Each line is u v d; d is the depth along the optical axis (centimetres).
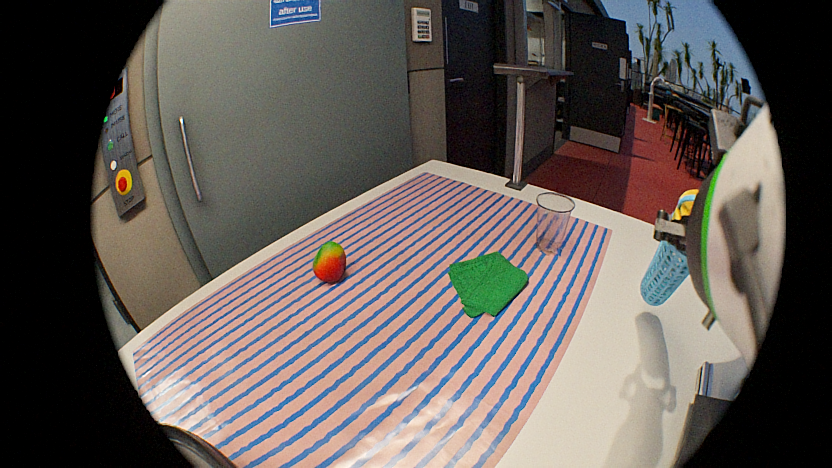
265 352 43.9
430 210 87.4
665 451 20.1
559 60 278.6
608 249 67.3
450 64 159.1
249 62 64.0
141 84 36.5
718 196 7.1
